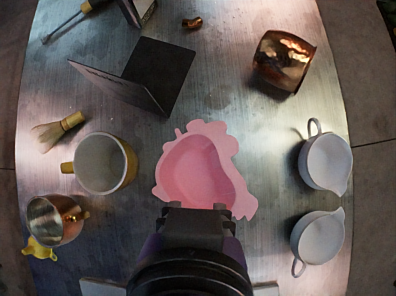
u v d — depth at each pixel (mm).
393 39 1341
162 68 444
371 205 1165
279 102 425
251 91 431
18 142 435
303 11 461
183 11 470
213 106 429
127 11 409
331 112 416
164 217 207
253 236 382
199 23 449
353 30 1393
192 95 434
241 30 456
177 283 89
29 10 1578
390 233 1108
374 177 1199
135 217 397
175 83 438
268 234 381
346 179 326
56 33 481
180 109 431
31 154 428
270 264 369
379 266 1064
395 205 1145
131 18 432
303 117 417
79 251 386
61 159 423
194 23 446
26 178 418
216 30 458
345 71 1338
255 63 382
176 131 361
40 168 421
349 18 1413
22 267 1168
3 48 1522
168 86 437
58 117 440
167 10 473
